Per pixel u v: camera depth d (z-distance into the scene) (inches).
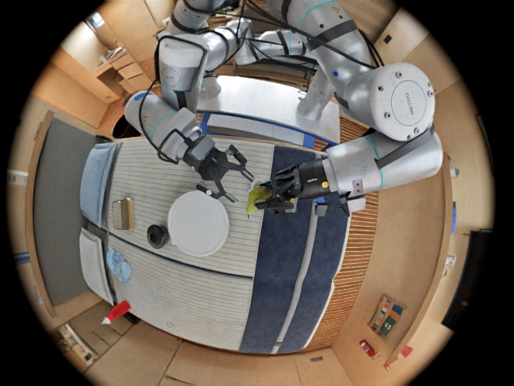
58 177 11.64
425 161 2.89
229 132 35.23
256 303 20.00
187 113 7.63
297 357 34.87
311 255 20.63
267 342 19.12
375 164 4.84
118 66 24.52
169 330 19.62
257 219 21.43
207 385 17.43
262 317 19.74
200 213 16.01
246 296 20.51
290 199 9.43
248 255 21.01
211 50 6.25
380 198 42.75
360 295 39.31
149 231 18.05
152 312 19.90
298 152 22.08
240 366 30.21
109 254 20.67
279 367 29.76
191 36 4.49
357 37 2.50
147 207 21.75
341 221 20.98
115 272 19.04
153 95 7.33
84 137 17.64
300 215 21.10
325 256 20.57
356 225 43.28
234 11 15.84
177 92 7.33
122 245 21.28
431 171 2.88
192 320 19.94
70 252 14.70
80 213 20.06
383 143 4.42
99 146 20.67
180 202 16.10
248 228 21.36
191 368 24.02
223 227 15.89
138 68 30.98
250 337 19.26
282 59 27.47
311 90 16.68
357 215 43.55
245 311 20.25
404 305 16.62
